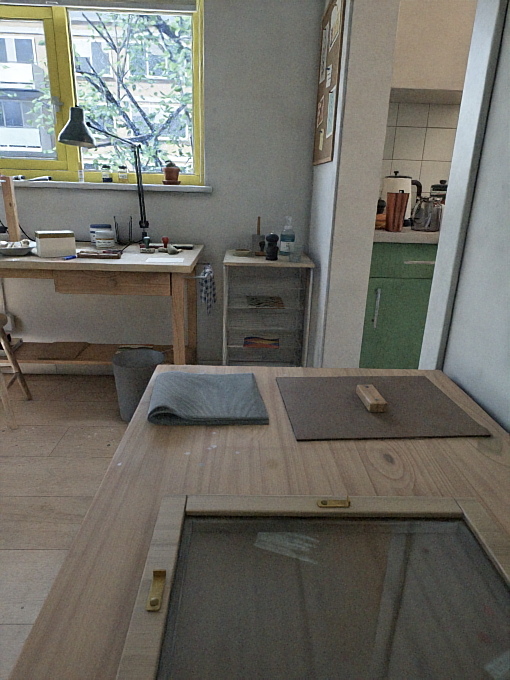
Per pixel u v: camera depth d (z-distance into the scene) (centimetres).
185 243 237.4
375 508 39.3
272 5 203.6
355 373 72.5
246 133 220.7
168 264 175.2
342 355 188.4
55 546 137.7
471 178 67.8
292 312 251.3
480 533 36.8
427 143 223.5
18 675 26.9
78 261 175.5
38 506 154.2
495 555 34.6
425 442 53.3
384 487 45.0
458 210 70.6
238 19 205.1
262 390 65.4
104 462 179.5
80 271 179.2
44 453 184.1
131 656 26.4
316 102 211.7
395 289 188.3
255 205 232.0
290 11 204.6
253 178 227.6
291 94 215.6
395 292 188.7
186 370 71.6
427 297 189.8
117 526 38.8
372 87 155.8
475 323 67.4
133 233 235.1
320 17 205.6
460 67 185.2
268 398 63.0
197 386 64.2
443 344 76.5
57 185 222.3
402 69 184.9
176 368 72.2
